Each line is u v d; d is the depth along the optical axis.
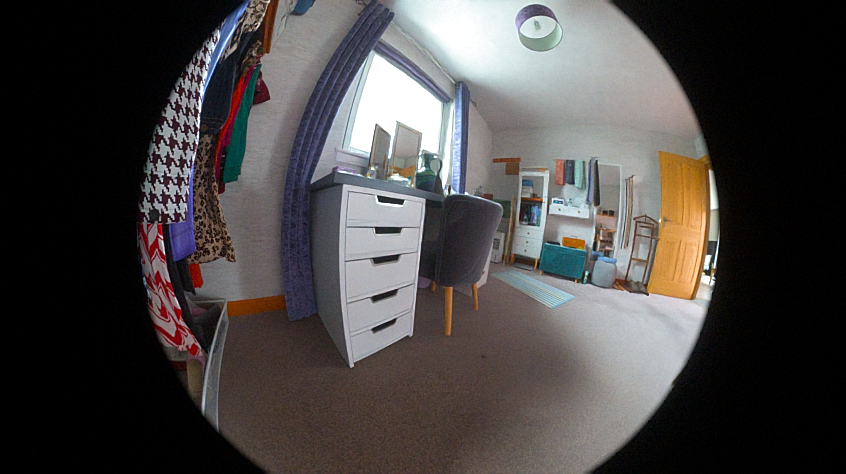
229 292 0.469
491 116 2.251
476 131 2.222
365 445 0.209
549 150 2.080
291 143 0.660
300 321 0.664
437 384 0.476
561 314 0.943
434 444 0.240
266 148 0.562
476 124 2.202
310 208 0.777
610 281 1.254
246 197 0.532
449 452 0.213
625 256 1.346
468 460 0.184
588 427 0.163
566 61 0.815
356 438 0.224
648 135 0.915
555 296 1.249
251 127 0.468
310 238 0.771
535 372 0.491
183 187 0.082
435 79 1.396
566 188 1.959
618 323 0.662
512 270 2.075
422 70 1.250
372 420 0.297
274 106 0.524
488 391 0.435
